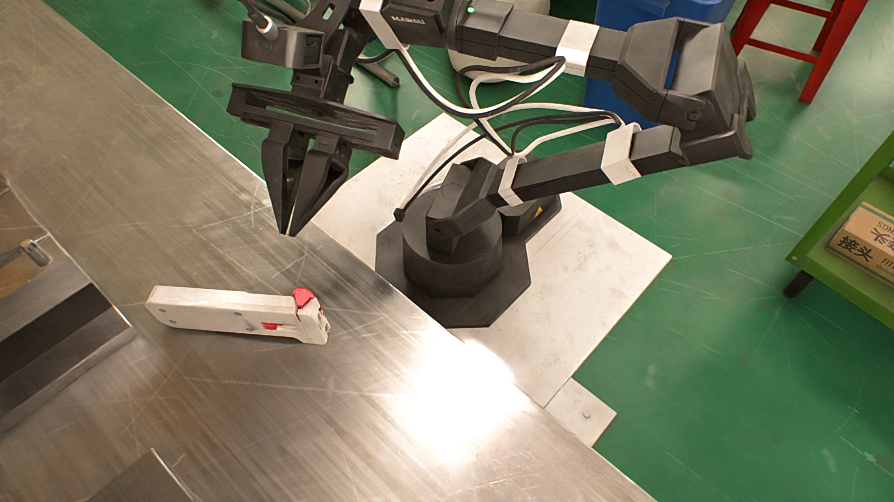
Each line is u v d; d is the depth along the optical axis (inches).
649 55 17.00
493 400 18.86
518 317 28.46
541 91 77.05
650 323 56.49
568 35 17.77
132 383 19.04
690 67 17.09
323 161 18.32
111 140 25.73
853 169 69.26
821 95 77.34
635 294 29.34
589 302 29.02
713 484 47.65
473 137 35.97
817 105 76.12
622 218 64.29
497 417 18.53
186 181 24.35
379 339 20.11
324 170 18.40
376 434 18.15
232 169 24.79
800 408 51.60
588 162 21.34
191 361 19.53
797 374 53.52
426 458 17.74
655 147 19.63
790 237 63.03
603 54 17.38
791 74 79.93
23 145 25.47
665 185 67.32
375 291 21.26
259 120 19.37
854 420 51.01
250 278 21.52
